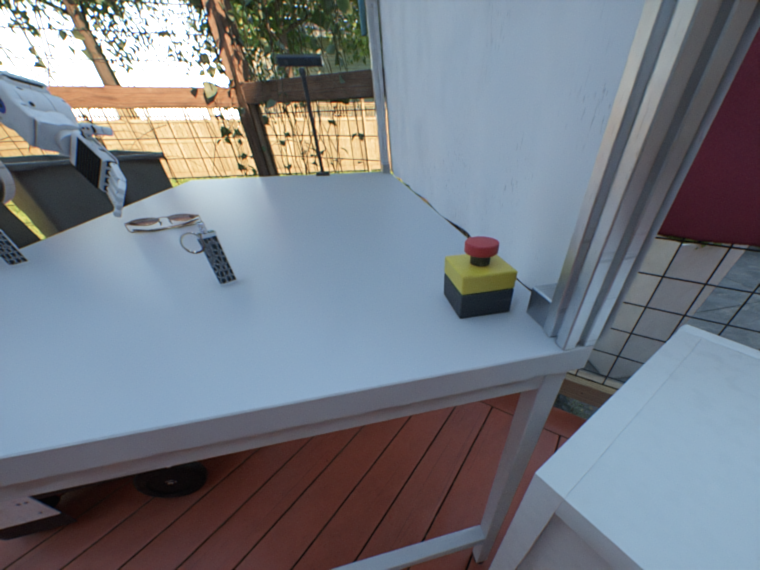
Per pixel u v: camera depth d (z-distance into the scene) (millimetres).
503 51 375
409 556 643
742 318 2440
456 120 561
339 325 334
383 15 989
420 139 820
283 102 1588
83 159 601
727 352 337
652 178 204
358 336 317
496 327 328
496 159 436
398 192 966
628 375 1886
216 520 905
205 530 883
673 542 186
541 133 334
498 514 585
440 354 291
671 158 193
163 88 1575
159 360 288
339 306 369
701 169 649
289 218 715
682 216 707
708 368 316
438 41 570
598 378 1143
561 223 328
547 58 309
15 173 1074
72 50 1400
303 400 246
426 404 306
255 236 603
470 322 336
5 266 488
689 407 273
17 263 484
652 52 174
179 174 9377
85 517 917
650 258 1438
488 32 405
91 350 302
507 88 382
